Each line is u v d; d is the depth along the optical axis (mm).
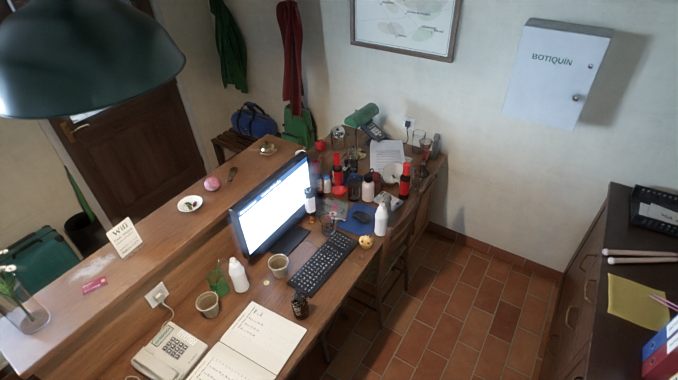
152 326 1521
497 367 2093
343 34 2367
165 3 2586
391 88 2402
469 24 1916
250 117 3086
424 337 2251
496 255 2708
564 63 1641
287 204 1789
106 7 556
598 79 1736
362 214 1956
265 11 2608
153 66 582
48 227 2337
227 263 1777
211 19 2949
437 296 2473
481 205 2537
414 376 2071
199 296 1536
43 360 1118
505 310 2374
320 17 2388
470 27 1922
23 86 502
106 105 537
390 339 2248
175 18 2689
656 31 1515
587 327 1446
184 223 1557
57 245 2264
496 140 2207
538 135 2050
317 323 1519
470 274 2603
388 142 2555
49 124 2212
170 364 1363
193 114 3098
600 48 1534
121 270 1369
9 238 2231
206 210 1616
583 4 1604
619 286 1441
